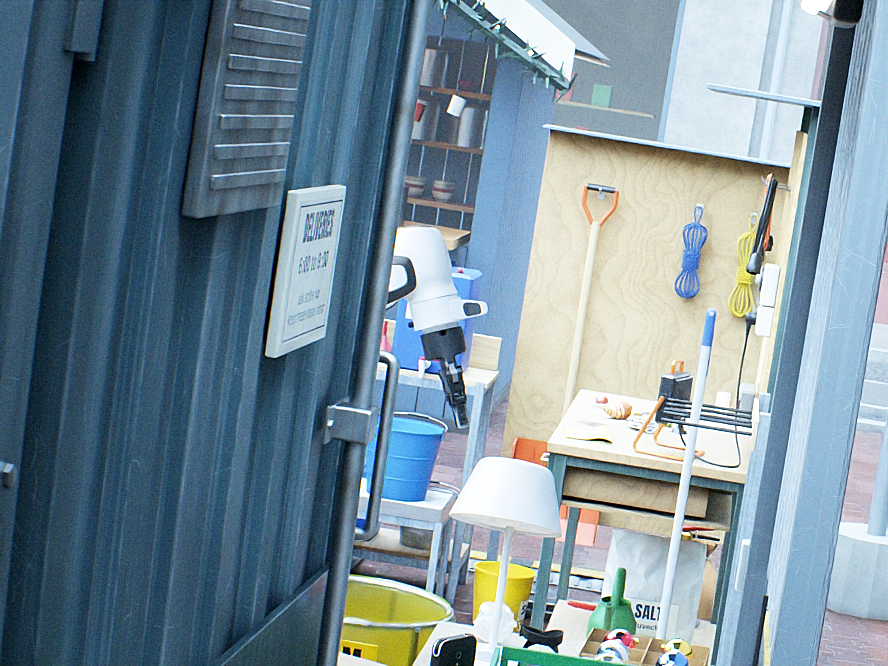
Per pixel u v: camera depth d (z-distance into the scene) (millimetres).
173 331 2014
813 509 2903
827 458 2898
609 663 3449
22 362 1572
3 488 1568
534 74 11183
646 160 8340
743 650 4806
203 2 1878
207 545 2244
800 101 6321
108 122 1642
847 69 4709
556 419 8412
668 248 8368
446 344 3947
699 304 8388
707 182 8351
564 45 11255
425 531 8162
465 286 7999
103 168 1648
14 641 1659
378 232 2652
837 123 4718
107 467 1866
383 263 2654
